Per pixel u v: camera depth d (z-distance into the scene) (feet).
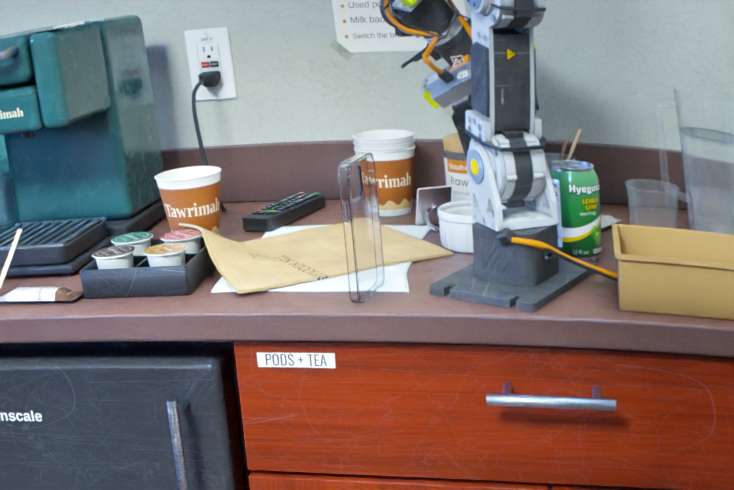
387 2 3.693
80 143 4.657
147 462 4.169
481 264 3.543
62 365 4.113
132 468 4.208
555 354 3.335
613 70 4.266
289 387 3.766
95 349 4.167
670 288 3.098
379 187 4.593
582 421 3.401
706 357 3.112
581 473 3.486
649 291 3.137
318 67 4.847
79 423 4.201
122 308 3.883
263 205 5.151
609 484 3.461
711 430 3.214
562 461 3.496
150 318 3.783
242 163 5.168
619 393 3.302
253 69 4.971
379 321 3.472
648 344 3.134
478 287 3.488
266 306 3.673
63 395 4.168
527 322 3.274
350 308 3.539
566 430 3.439
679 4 3.911
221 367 3.902
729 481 3.262
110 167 4.662
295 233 4.492
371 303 3.560
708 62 3.999
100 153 4.646
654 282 3.115
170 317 3.752
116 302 3.963
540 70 4.427
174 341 4.121
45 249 4.374
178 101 5.192
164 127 5.287
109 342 4.228
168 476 4.164
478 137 3.363
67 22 5.185
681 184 4.333
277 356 3.727
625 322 3.137
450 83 3.646
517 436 3.521
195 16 4.938
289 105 4.995
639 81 4.233
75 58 4.147
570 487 3.557
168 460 4.130
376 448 3.748
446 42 3.663
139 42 4.737
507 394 3.344
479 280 3.557
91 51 4.278
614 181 4.480
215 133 5.205
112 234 4.743
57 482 4.374
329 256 4.106
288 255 4.186
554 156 4.447
